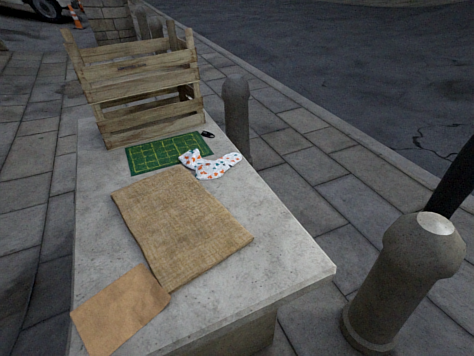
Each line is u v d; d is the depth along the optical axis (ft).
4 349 4.622
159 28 13.867
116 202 3.125
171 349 2.007
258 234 2.761
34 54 18.388
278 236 2.733
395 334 3.874
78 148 4.179
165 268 2.437
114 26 19.284
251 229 2.814
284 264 2.486
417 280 2.984
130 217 2.940
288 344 4.382
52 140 9.753
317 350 4.299
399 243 2.901
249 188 3.316
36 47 19.727
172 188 3.275
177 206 3.032
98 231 2.873
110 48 4.170
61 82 14.494
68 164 8.544
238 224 2.797
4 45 18.248
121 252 2.655
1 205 7.188
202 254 2.531
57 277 5.471
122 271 2.492
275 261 2.513
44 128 10.485
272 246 2.642
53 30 24.304
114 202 3.193
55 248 6.030
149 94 4.838
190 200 3.102
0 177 8.121
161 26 13.921
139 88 3.807
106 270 2.506
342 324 4.428
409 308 3.361
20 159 8.847
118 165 3.789
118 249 2.684
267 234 2.757
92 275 2.470
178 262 2.478
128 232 2.847
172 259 2.507
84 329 2.107
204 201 3.084
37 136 10.008
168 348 2.003
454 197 4.969
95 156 3.987
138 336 2.055
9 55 17.678
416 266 2.816
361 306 3.884
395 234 2.966
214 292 2.304
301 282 2.351
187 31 3.705
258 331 3.788
